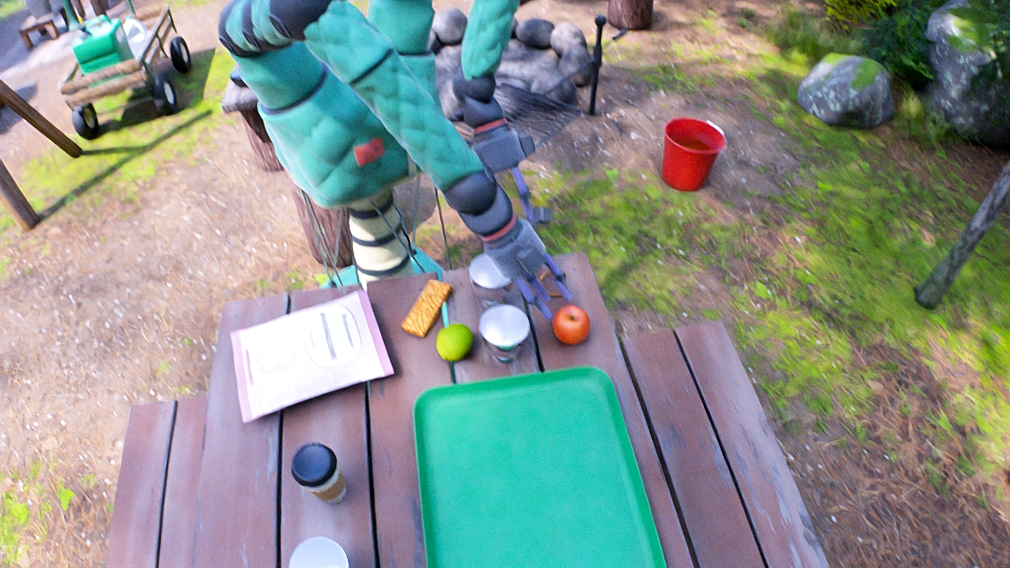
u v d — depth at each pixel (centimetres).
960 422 163.3
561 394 90.2
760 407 123.8
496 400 89.5
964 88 260.3
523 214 228.9
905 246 220.7
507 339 95.3
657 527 75.9
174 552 99.7
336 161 108.6
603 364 94.1
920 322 192.9
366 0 391.5
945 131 283.7
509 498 78.9
